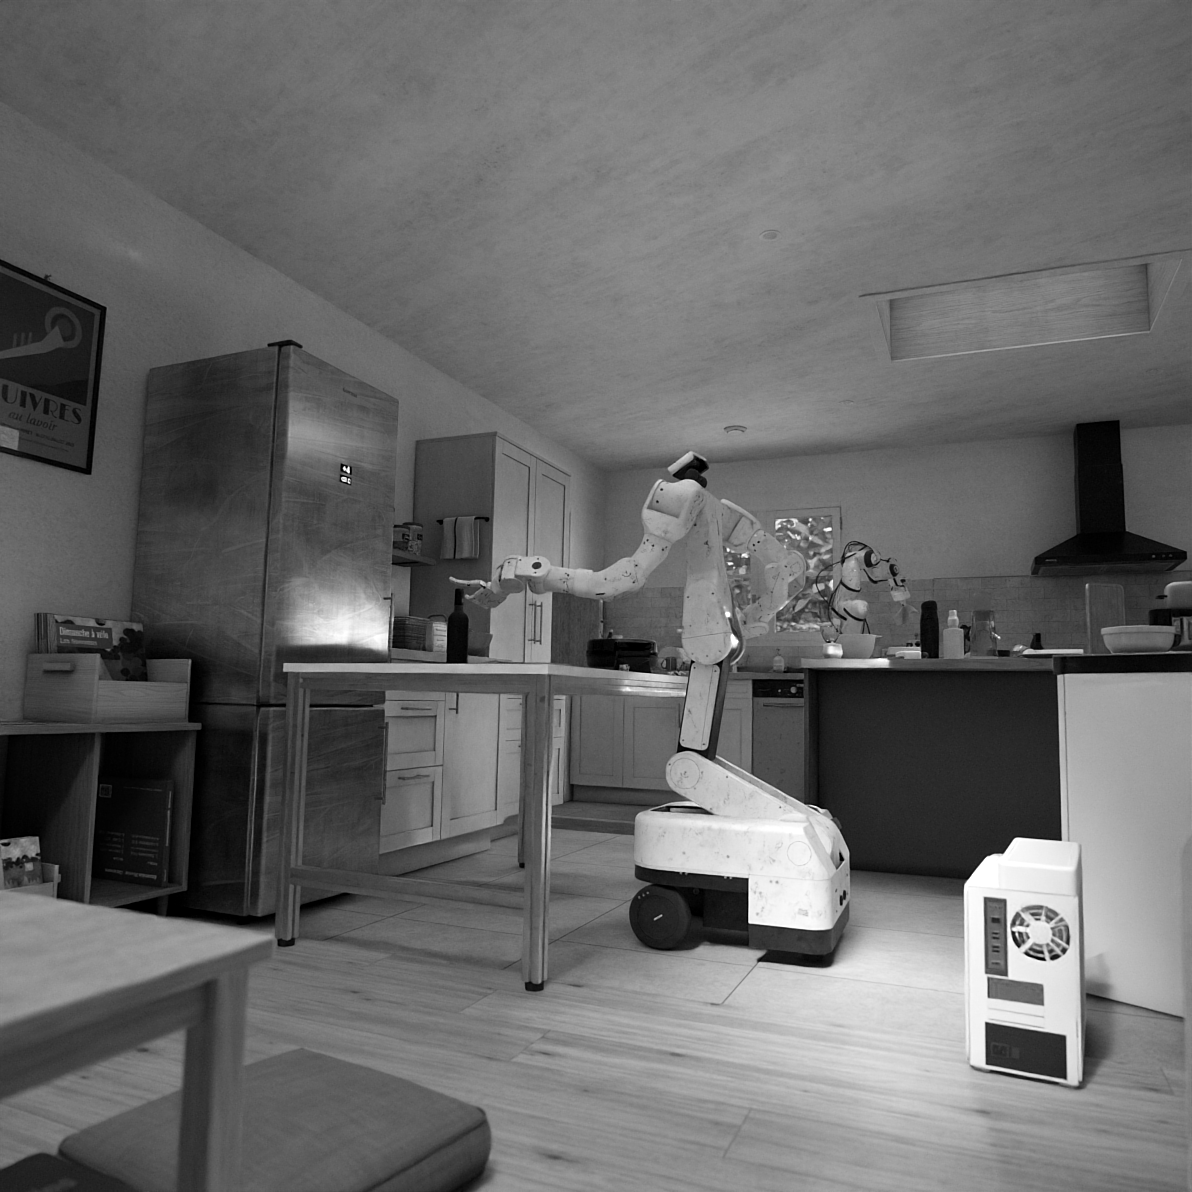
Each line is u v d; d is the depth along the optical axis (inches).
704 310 163.02
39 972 31.82
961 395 204.55
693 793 109.11
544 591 110.23
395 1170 46.93
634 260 144.87
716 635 109.58
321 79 102.87
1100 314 170.01
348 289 157.20
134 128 112.28
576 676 96.93
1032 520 232.51
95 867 112.44
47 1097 61.78
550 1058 71.26
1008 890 69.97
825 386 200.91
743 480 264.27
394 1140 48.59
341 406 123.58
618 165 118.88
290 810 102.31
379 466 131.19
